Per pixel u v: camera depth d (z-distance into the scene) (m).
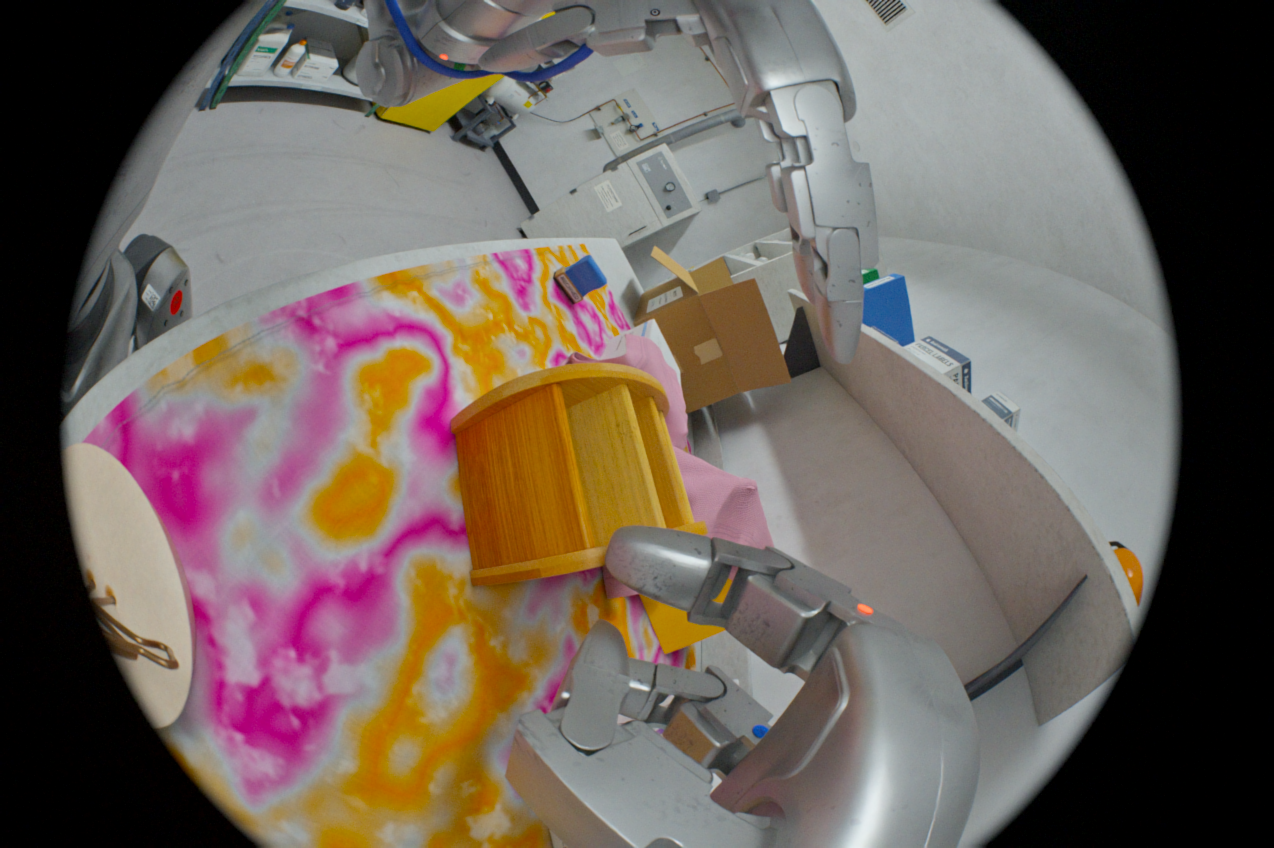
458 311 0.240
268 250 0.655
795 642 0.072
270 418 0.094
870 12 0.454
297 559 0.087
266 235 0.640
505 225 2.419
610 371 0.184
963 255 1.003
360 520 0.123
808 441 0.730
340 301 0.142
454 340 0.227
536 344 0.336
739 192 2.668
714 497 0.317
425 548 0.150
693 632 0.327
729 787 0.055
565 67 0.099
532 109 2.256
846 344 0.112
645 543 0.102
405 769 0.074
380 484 0.140
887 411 0.556
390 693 0.094
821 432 0.729
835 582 0.088
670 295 0.847
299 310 0.117
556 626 0.209
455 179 1.914
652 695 0.099
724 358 0.800
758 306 0.681
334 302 0.138
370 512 0.129
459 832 0.065
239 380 0.082
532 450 0.169
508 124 2.543
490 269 0.301
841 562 0.451
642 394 0.214
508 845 0.075
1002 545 0.222
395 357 0.173
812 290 0.154
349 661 0.086
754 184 2.603
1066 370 0.309
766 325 0.699
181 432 0.051
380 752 0.071
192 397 0.058
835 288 0.098
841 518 0.518
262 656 0.054
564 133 2.573
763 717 0.086
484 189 2.275
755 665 0.389
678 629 0.327
